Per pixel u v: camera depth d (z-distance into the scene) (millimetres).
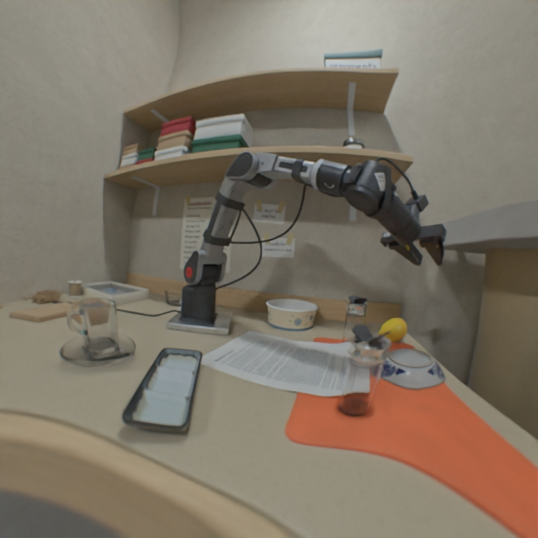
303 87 609
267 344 467
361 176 319
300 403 252
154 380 246
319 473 138
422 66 628
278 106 744
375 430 183
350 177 330
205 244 527
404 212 329
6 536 281
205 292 537
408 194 657
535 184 550
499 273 385
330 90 604
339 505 120
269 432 195
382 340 234
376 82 509
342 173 336
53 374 216
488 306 401
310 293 729
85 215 637
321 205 725
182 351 341
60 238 542
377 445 161
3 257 437
